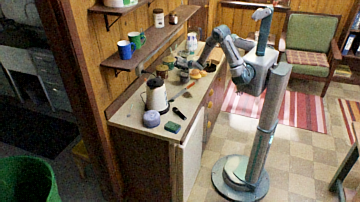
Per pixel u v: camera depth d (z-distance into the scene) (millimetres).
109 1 1277
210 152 2601
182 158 1656
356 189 2212
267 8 1381
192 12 2257
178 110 1686
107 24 1454
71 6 1179
